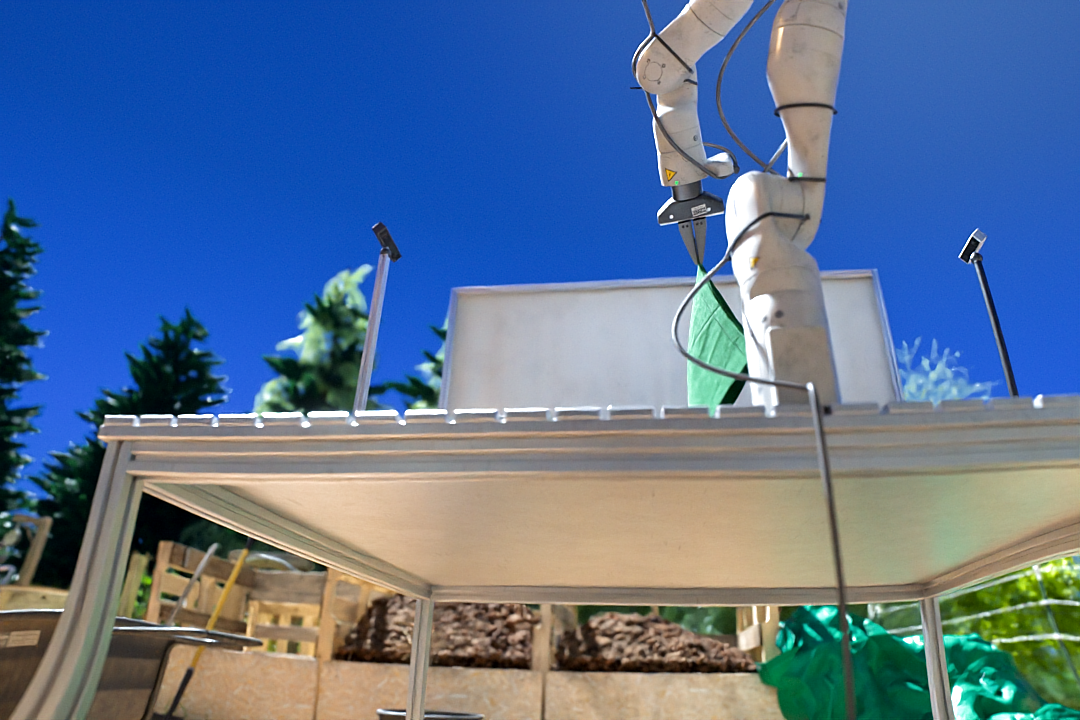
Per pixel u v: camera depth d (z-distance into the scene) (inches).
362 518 42.62
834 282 85.70
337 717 133.34
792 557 51.03
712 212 40.98
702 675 127.52
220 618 172.22
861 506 36.20
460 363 87.84
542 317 89.34
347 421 28.36
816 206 31.46
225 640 95.59
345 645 143.31
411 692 68.54
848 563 53.51
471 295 92.31
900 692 118.34
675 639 138.47
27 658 85.93
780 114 32.85
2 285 762.80
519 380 85.45
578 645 139.46
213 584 175.36
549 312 89.54
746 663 131.44
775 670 120.87
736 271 31.87
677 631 143.34
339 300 949.48
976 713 107.17
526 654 135.63
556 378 84.95
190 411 829.72
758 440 25.99
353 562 54.39
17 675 85.73
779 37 31.07
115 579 27.91
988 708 109.41
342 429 28.18
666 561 54.06
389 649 141.12
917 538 44.43
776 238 29.78
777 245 29.71
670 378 82.59
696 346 40.33
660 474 26.16
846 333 82.41
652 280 88.20
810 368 27.10
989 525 41.23
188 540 752.99
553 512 39.50
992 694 110.63
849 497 34.49
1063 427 24.40
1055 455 23.99
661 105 40.26
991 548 48.96
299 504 39.66
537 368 86.04
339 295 969.57
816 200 31.46
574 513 39.57
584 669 132.33
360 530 46.24
